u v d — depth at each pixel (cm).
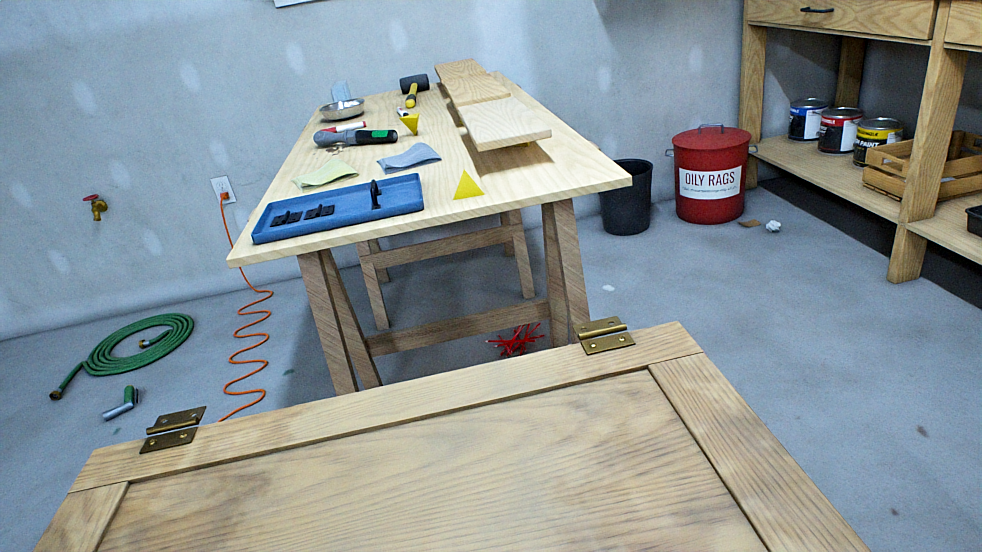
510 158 118.2
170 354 218.8
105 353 224.2
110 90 214.9
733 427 45.4
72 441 180.3
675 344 55.8
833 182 207.8
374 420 53.0
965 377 144.1
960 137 195.0
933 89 154.3
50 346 240.9
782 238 222.2
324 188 120.7
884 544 110.0
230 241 239.3
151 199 235.9
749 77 243.2
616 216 242.1
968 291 174.5
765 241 222.3
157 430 55.8
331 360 125.6
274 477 49.3
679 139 239.6
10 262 238.7
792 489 39.5
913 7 153.5
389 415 53.3
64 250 240.0
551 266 144.8
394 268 253.8
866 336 164.2
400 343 155.6
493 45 228.5
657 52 239.3
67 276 245.3
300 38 216.8
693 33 237.9
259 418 55.9
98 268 245.8
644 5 229.9
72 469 168.2
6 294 244.8
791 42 245.7
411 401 54.6
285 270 259.4
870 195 193.9
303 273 120.2
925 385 144.1
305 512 45.4
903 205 173.5
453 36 224.7
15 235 233.9
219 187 237.3
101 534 46.0
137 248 244.4
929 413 136.1
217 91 220.9
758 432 44.5
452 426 51.4
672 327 58.3
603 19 230.1
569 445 47.2
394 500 45.0
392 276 247.1
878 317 170.8
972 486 117.4
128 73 213.2
